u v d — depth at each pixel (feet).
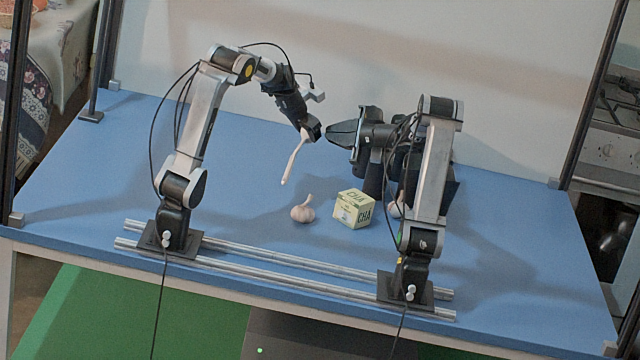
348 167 9.172
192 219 7.688
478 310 7.373
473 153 9.769
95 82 8.776
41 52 9.571
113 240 7.159
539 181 9.848
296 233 7.844
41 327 8.614
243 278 7.086
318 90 7.970
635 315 6.981
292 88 7.732
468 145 9.738
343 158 9.330
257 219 7.913
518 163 9.783
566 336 7.293
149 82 9.668
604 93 10.930
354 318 7.164
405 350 8.199
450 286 7.608
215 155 8.800
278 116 9.736
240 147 9.062
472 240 8.383
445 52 9.359
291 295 7.078
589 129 10.221
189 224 7.609
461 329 7.111
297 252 7.581
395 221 8.396
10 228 7.000
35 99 9.783
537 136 9.651
